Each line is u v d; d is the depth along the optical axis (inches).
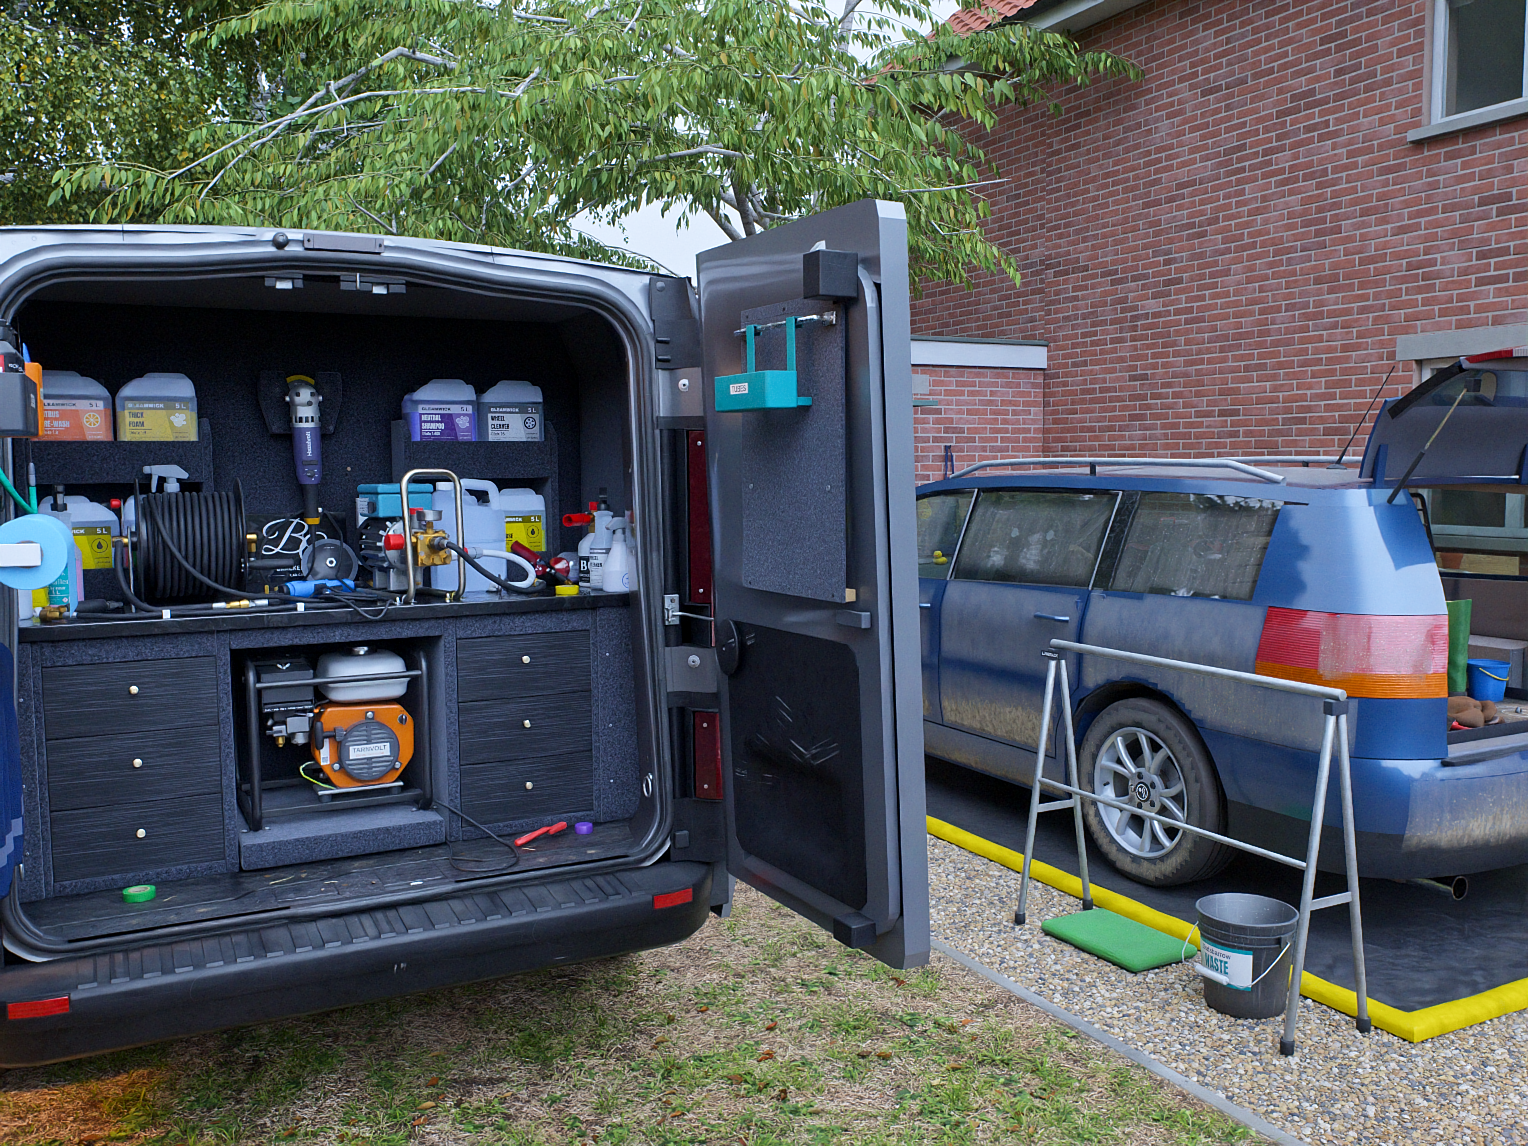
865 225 93.76
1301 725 157.45
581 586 144.47
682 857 129.07
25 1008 98.04
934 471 413.37
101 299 129.02
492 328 149.86
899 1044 134.31
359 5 326.91
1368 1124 117.19
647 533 125.63
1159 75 378.35
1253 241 350.94
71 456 125.47
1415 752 151.94
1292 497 166.16
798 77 244.98
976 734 215.62
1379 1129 116.34
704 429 119.48
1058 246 420.77
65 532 78.82
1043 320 428.97
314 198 361.86
